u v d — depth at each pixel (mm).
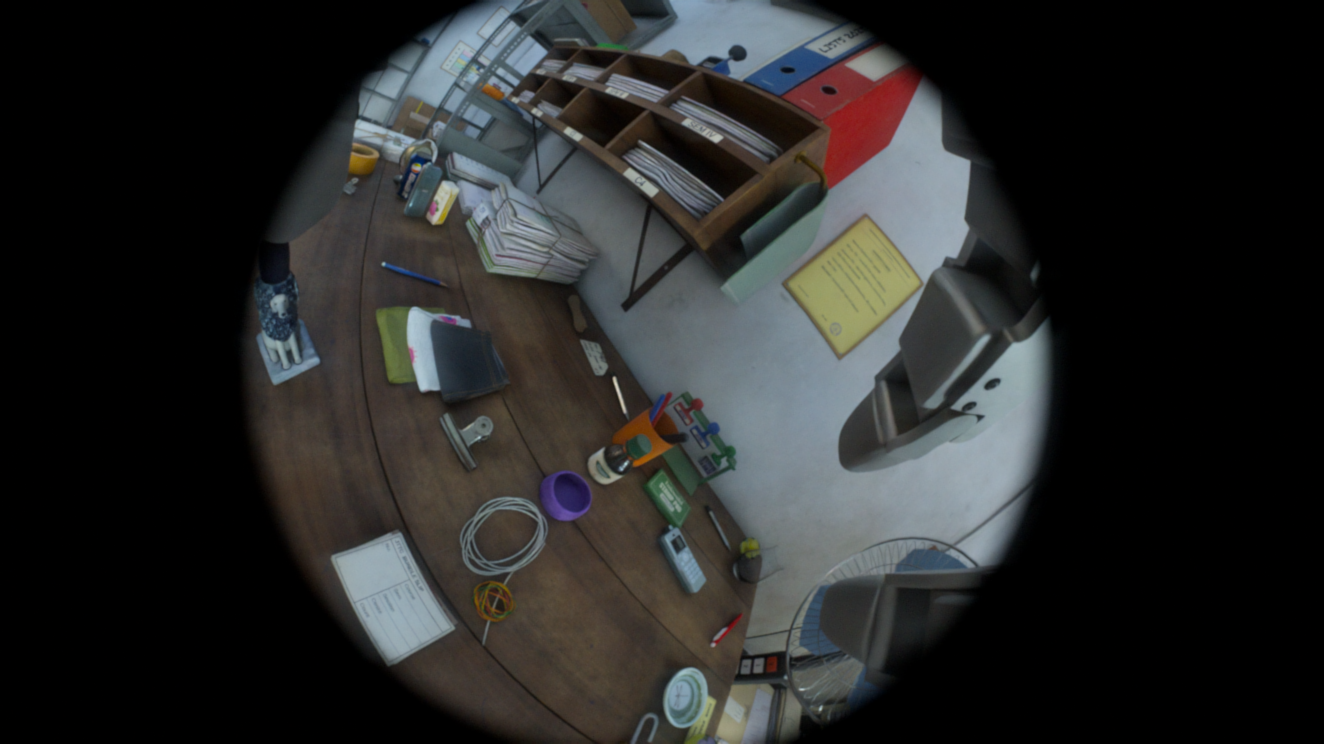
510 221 444
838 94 170
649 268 689
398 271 296
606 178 730
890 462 52
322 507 94
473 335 348
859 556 453
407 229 350
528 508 276
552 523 288
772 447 578
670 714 140
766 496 587
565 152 810
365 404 182
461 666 94
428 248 380
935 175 286
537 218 509
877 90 144
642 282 702
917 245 360
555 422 409
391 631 74
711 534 501
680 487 541
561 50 419
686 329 658
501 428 324
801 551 538
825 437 516
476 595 153
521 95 520
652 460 535
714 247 359
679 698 166
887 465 54
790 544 554
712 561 440
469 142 635
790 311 539
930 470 372
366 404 183
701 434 568
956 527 305
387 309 245
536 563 233
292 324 100
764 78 211
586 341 638
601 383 578
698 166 418
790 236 316
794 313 535
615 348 756
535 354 472
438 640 100
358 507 125
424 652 83
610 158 346
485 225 488
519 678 116
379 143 310
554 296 656
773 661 312
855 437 63
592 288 779
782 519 566
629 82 327
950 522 319
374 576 96
